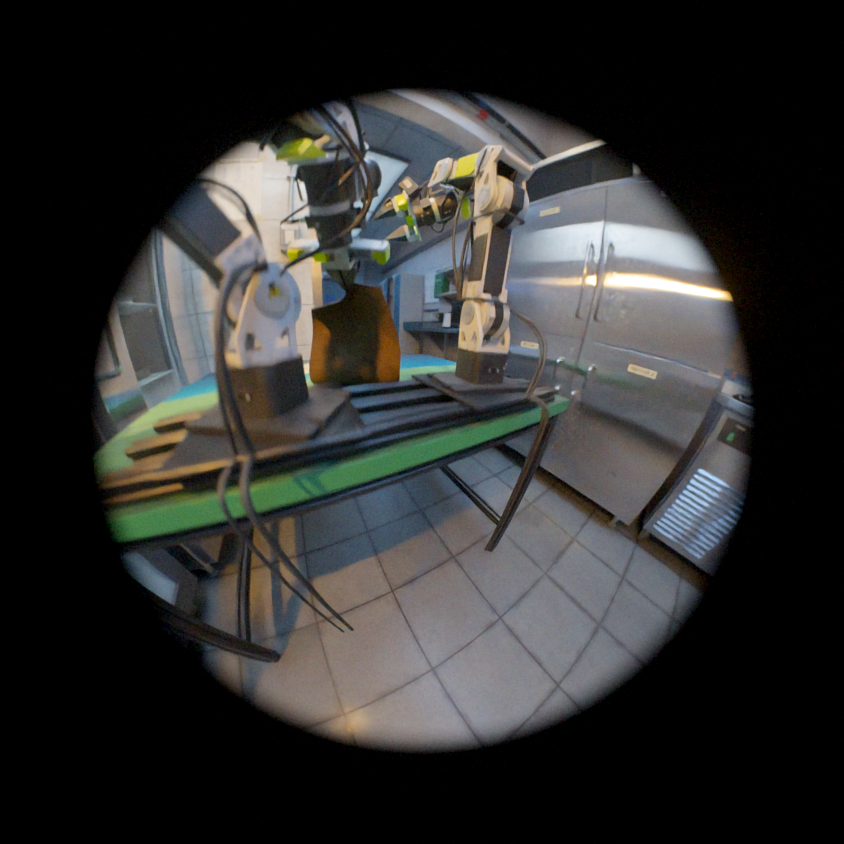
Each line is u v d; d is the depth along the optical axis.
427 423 0.249
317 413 0.201
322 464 0.194
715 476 0.421
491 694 0.337
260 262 0.128
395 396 0.310
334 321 0.372
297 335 0.871
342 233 0.194
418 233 0.432
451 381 0.350
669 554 0.632
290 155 0.106
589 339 0.787
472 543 0.840
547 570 0.702
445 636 0.505
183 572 0.371
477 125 0.665
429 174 1.471
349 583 0.648
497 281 0.302
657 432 0.598
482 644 0.477
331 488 0.201
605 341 0.726
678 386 0.504
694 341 0.420
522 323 1.082
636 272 0.527
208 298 0.592
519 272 1.000
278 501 0.173
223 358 0.086
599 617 0.487
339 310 0.361
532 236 0.858
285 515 0.194
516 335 1.139
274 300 0.154
